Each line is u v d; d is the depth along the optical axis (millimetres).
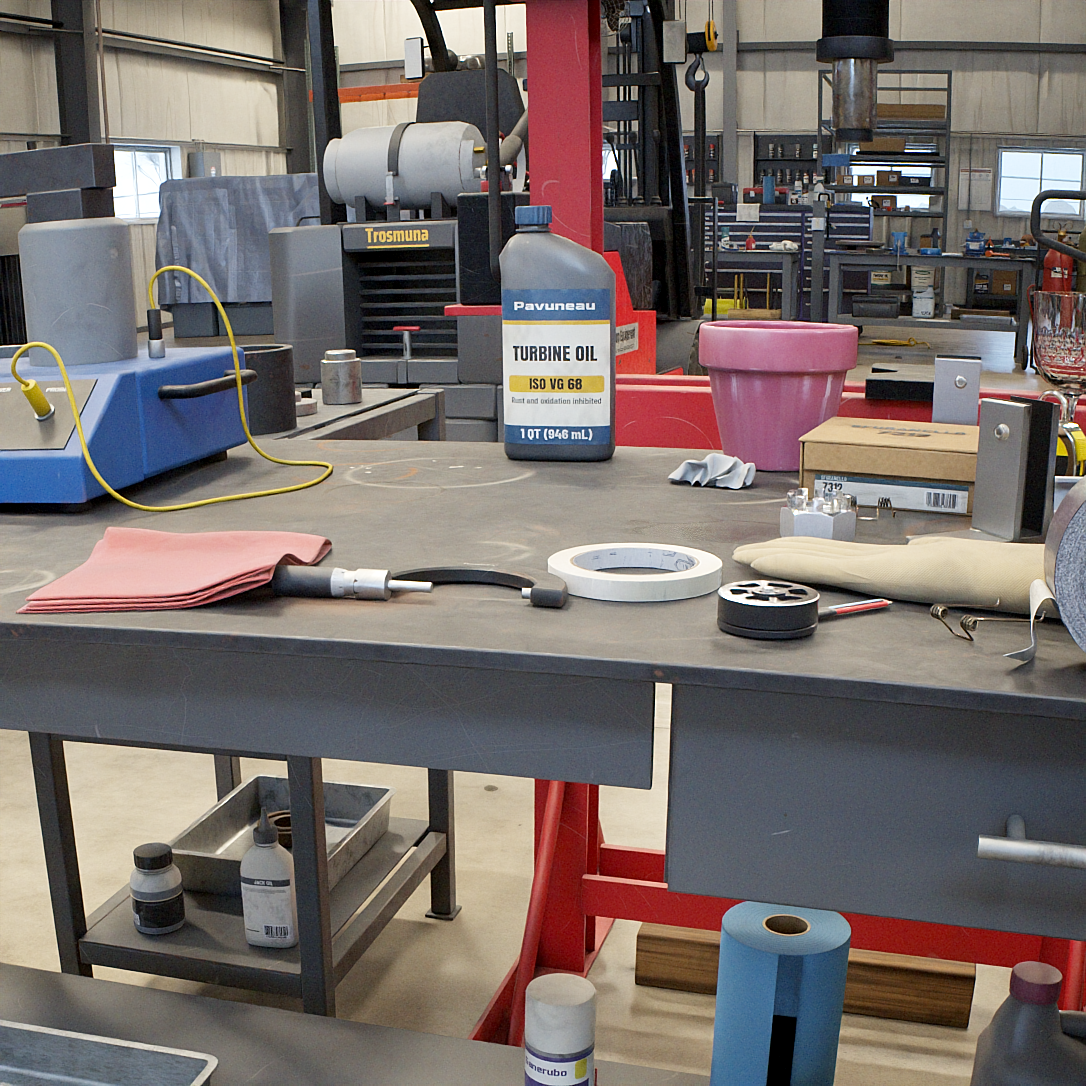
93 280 1291
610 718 809
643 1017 2141
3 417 1221
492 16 1688
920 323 11639
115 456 1218
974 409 1251
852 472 1103
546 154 1796
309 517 1138
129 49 16740
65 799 2027
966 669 719
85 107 15332
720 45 18339
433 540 1038
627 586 854
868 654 746
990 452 964
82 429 1186
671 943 2179
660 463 1324
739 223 13554
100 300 1301
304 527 1102
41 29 14610
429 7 6062
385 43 20092
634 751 812
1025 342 11376
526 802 2924
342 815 2440
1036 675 707
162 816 2941
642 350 5873
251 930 2042
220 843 2361
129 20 16622
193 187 15456
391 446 1474
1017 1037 1224
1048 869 746
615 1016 2148
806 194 13514
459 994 2230
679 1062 2024
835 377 1229
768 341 1201
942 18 17296
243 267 15655
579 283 1270
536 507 1140
